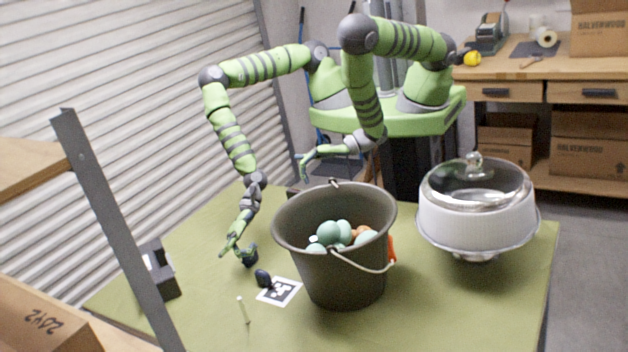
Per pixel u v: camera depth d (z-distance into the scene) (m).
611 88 1.967
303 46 1.620
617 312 1.911
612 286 2.039
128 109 2.248
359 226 1.289
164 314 0.692
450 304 1.118
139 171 2.326
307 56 1.617
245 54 2.912
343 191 1.268
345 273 1.072
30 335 0.669
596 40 2.051
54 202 1.985
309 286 1.153
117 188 2.228
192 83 2.560
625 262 2.149
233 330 1.180
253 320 1.199
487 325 1.041
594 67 1.984
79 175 0.555
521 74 2.107
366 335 1.084
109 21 2.109
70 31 1.963
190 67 2.548
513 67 2.179
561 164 2.506
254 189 1.316
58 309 0.712
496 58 2.351
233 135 1.412
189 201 2.650
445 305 1.118
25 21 1.805
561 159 2.493
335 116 1.626
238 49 2.834
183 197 2.597
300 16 3.289
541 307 1.055
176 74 2.471
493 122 2.838
